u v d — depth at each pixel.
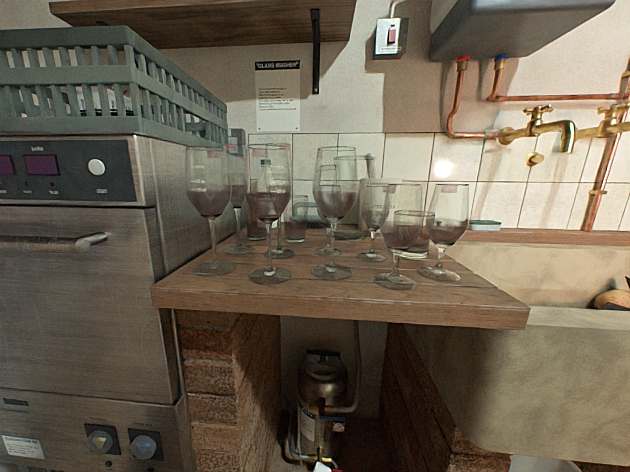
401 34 0.689
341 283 0.386
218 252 0.547
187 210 0.476
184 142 0.506
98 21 0.656
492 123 0.759
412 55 0.737
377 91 0.770
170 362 0.444
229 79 0.804
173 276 0.407
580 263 0.719
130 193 0.360
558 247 0.727
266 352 0.759
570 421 0.377
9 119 0.393
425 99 0.762
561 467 0.797
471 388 0.409
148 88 0.396
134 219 0.370
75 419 0.494
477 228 0.782
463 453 0.478
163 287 0.367
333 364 0.858
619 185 0.761
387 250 0.571
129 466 0.512
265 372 0.748
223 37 0.728
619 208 0.777
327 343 1.007
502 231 0.777
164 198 0.406
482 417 0.399
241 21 0.652
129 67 0.361
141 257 0.385
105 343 0.434
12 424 0.517
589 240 0.755
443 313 0.331
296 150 0.832
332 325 0.985
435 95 0.757
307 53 0.764
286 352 1.038
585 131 0.687
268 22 0.655
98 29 0.352
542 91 0.727
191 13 0.622
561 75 0.713
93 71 0.366
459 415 0.441
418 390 0.645
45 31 0.358
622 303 0.666
